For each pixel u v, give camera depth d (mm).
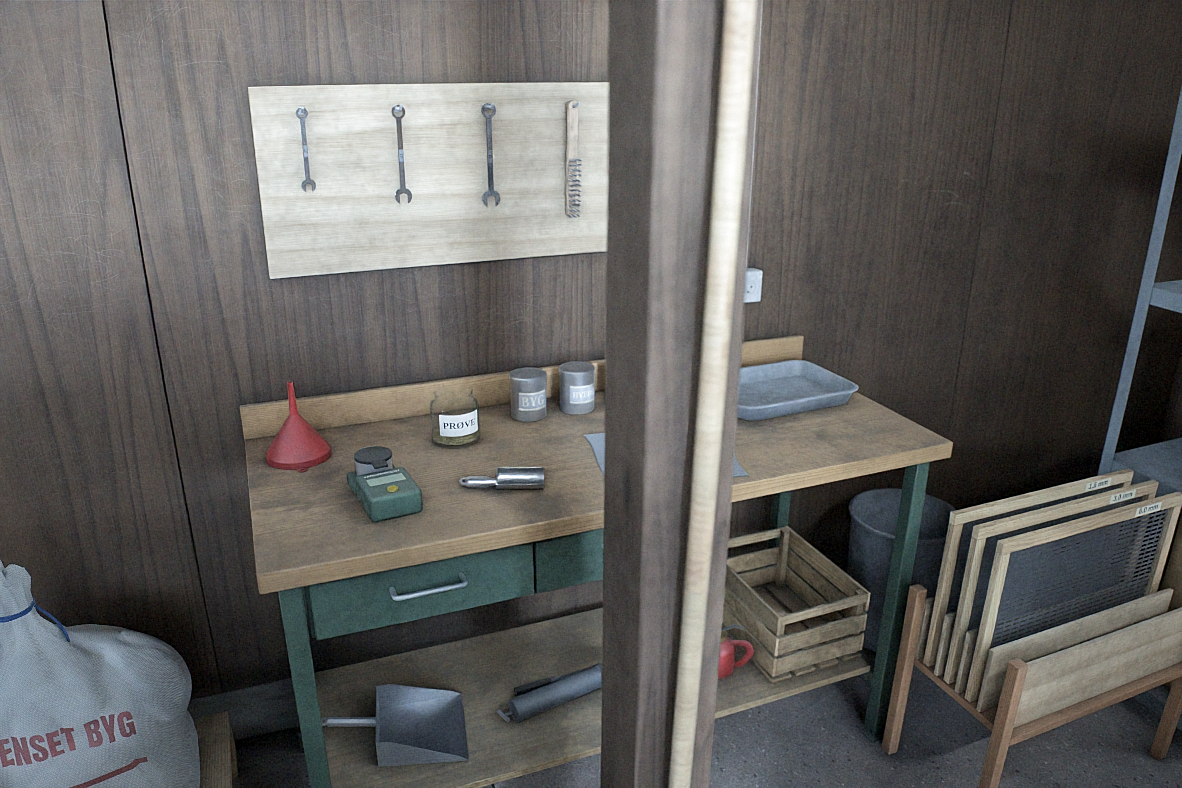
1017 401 2960
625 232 947
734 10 803
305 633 1550
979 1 2360
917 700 2420
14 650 1644
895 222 2503
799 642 2180
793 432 2024
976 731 2300
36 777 1646
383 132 1876
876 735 2284
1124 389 2248
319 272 1924
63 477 1877
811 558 2436
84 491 1904
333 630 1568
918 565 2468
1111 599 2120
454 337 2116
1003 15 2406
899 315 2626
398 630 2333
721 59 853
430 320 2078
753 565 2538
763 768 2185
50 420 1829
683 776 1122
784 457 1895
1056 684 1897
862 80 2304
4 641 1635
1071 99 2604
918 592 2045
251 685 2222
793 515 2736
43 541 1905
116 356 1838
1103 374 3092
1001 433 2983
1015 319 2824
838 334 2561
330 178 1866
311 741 1631
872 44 2278
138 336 1842
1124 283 2974
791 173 2317
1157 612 2098
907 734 2294
